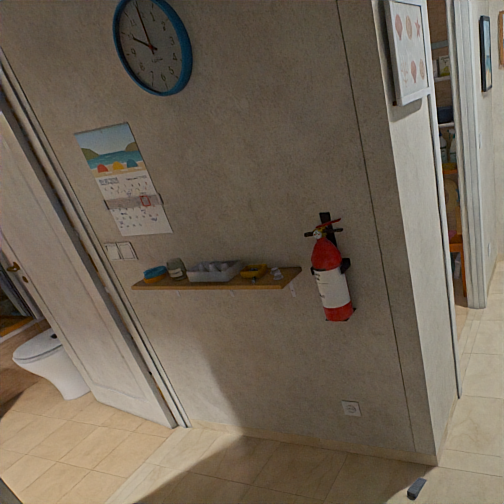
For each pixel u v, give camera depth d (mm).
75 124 1706
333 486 2010
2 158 1941
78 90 1618
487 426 2154
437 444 1973
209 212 1699
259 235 1671
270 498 2018
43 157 1837
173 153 1615
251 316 1918
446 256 1959
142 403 2612
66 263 2161
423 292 1683
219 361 2164
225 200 1642
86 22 1463
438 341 1929
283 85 1340
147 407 2605
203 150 1562
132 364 2389
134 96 1547
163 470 2310
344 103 1304
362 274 1598
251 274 1653
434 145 1727
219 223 1710
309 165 1448
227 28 1311
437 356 1921
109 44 1476
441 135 3363
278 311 1844
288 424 2233
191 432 2541
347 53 1230
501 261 3773
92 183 1839
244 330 1981
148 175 1705
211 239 1767
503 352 2649
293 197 1533
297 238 1617
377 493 1932
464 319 3062
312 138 1396
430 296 1780
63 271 2224
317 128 1373
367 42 1198
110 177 1780
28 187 1963
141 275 2034
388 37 1218
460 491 1862
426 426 1890
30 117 1763
